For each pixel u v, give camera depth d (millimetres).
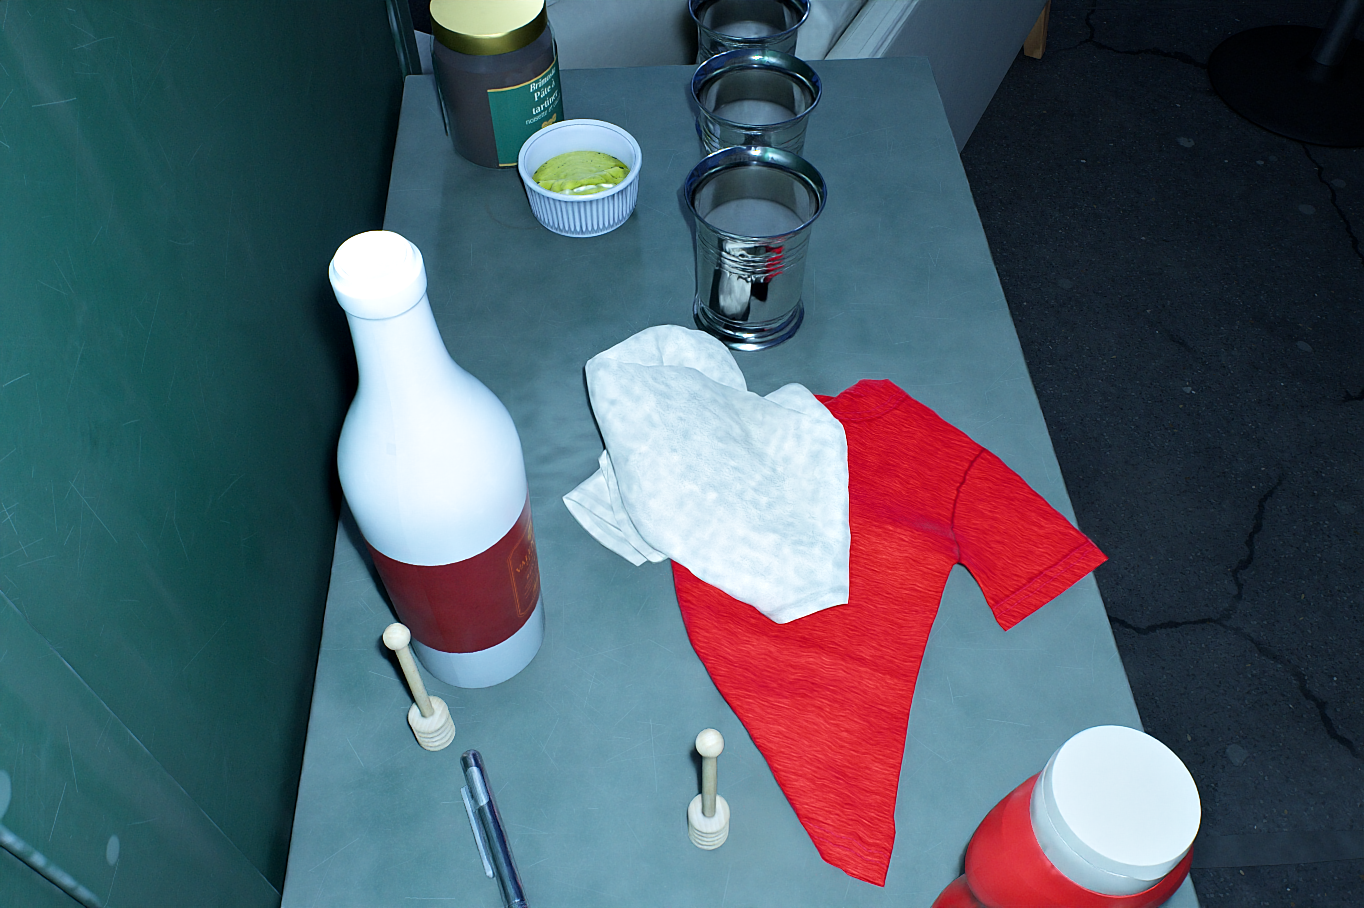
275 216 626
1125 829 396
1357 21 2355
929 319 794
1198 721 1610
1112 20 2662
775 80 813
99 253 418
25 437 362
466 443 482
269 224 615
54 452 380
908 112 935
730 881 563
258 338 588
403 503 484
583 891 561
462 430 480
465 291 812
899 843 574
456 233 849
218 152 544
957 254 833
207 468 512
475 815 581
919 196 872
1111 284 2137
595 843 575
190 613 485
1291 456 1891
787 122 755
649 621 651
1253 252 2187
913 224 853
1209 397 1969
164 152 481
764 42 822
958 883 516
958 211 861
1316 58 2440
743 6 881
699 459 668
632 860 570
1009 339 782
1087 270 2159
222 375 535
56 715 362
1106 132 2411
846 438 718
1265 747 1586
